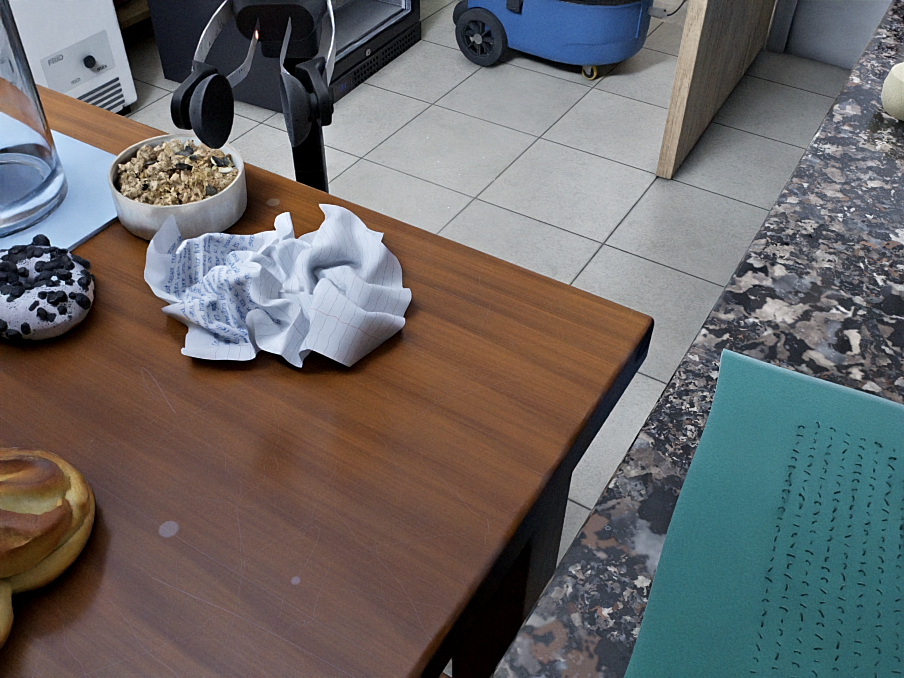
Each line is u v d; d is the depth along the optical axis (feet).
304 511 1.510
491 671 2.680
